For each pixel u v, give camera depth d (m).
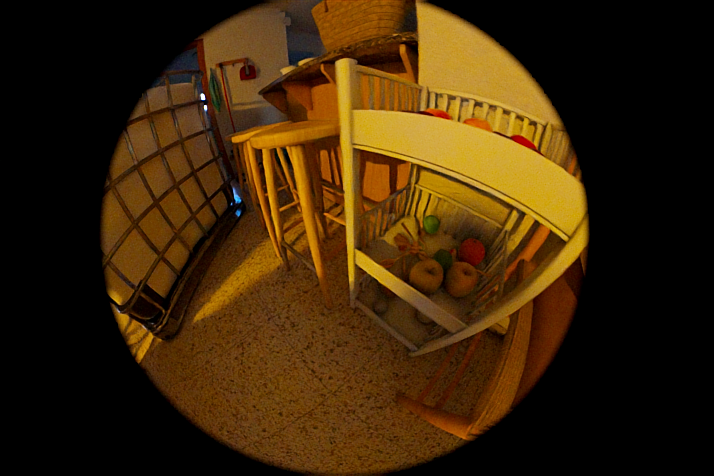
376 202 0.934
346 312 0.637
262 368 0.452
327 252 0.889
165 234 0.525
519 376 0.090
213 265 0.834
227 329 0.557
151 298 0.392
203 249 0.779
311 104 0.834
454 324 0.237
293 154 0.318
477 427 0.063
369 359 0.489
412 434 0.248
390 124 0.157
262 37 0.993
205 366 0.405
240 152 0.795
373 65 0.463
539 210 0.080
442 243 0.431
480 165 0.111
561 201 0.058
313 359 0.495
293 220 1.118
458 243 0.426
